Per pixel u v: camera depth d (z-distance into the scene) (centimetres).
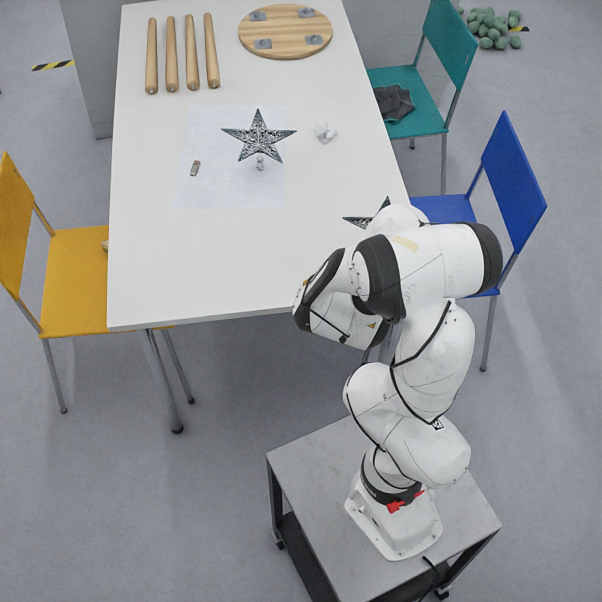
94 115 293.1
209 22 228.7
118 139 198.7
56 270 205.3
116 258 173.5
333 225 180.1
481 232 95.5
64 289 201.4
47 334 192.4
